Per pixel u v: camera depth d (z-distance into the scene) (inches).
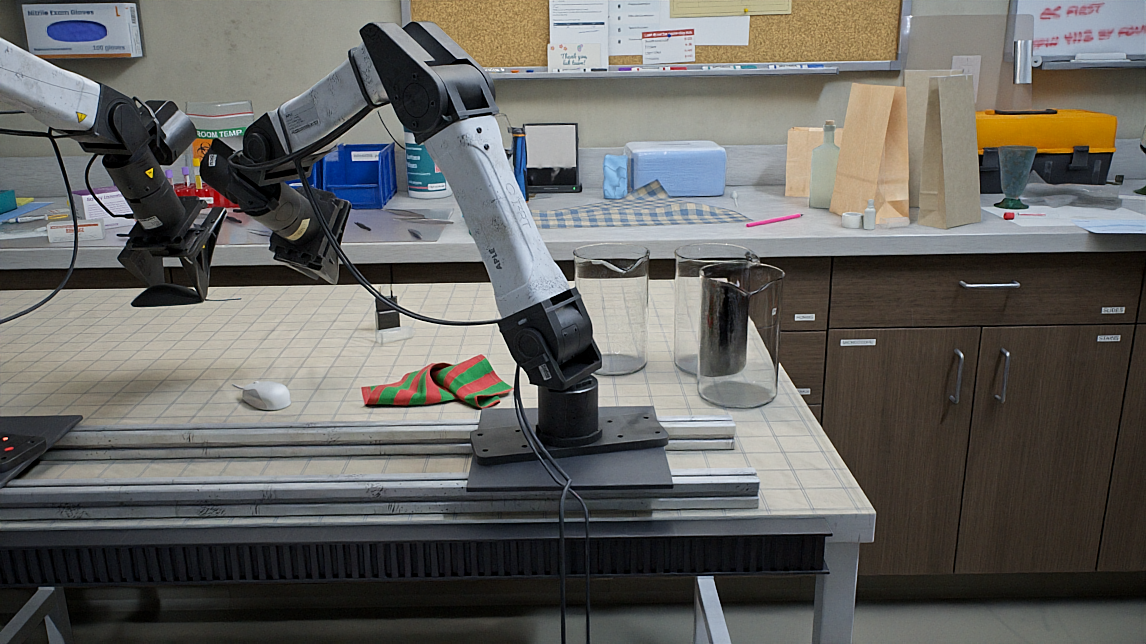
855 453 80.43
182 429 42.79
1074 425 79.77
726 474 37.66
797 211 83.77
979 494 81.56
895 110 76.75
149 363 54.58
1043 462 80.73
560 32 92.48
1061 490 81.48
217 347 57.11
